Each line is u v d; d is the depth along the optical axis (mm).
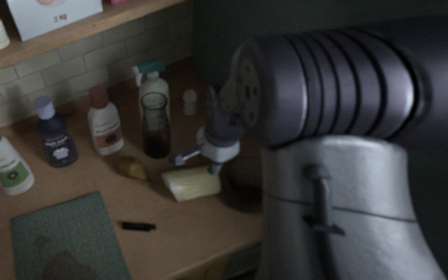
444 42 181
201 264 669
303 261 216
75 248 765
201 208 758
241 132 453
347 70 184
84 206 843
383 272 202
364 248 202
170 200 797
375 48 185
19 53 641
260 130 215
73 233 796
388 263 201
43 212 861
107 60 1041
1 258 797
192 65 1142
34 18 642
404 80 178
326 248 202
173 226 745
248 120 240
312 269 214
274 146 221
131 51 1044
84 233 788
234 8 810
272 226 236
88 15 671
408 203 200
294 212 213
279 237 227
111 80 1099
